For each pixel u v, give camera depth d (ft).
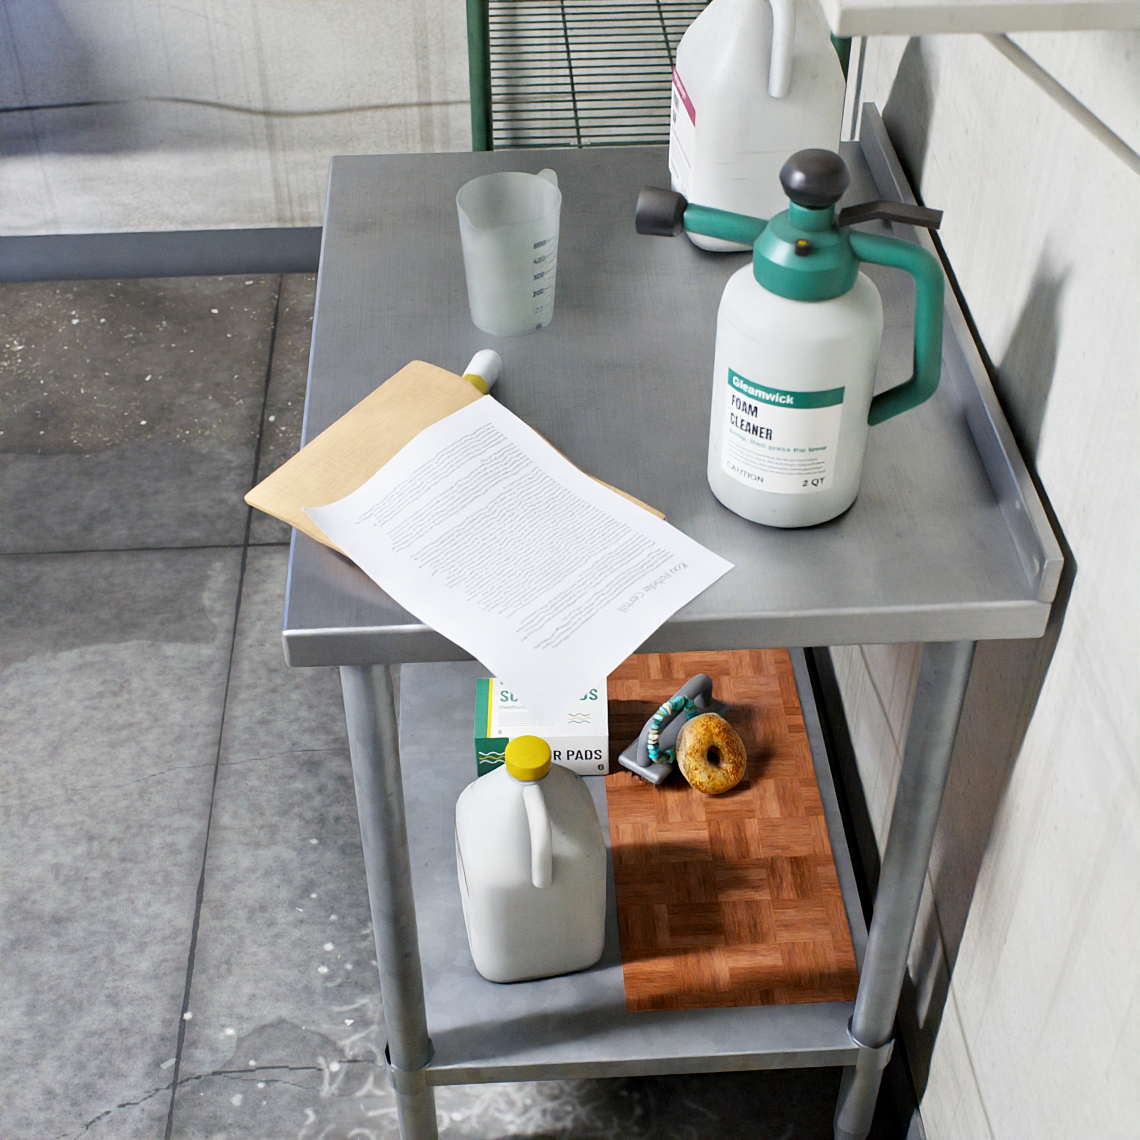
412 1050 5.716
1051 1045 4.619
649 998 5.997
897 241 4.118
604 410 4.950
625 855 6.474
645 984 6.040
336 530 4.454
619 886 6.364
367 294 5.415
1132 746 3.935
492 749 6.674
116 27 9.900
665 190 4.230
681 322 5.293
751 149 5.336
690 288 5.439
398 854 5.045
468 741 6.927
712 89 5.227
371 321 5.300
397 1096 5.951
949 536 4.527
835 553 4.476
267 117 10.327
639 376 5.077
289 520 4.564
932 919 5.879
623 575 4.385
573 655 4.227
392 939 5.300
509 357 5.152
